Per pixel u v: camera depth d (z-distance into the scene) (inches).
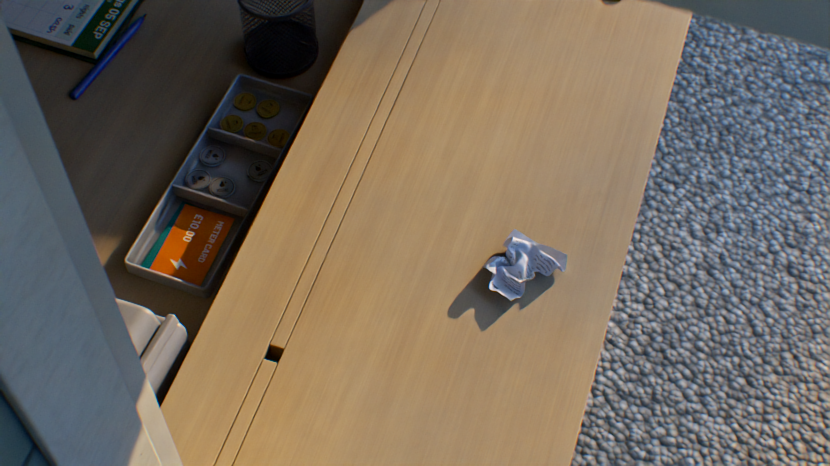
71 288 18.82
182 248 43.51
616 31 47.32
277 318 39.44
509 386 38.08
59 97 48.03
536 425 37.29
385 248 41.12
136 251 43.27
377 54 46.44
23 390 18.16
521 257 40.32
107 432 22.15
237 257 40.84
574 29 47.35
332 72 45.86
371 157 43.45
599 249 41.20
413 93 45.28
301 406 37.58
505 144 43.88
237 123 47.04
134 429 23.56
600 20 47.66
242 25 48.19
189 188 45.29
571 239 41.43
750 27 11.32
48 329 18.42
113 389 21.83
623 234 41.58
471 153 43.62
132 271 42.83
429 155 43.54
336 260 40.81
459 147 43.77
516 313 39.66
